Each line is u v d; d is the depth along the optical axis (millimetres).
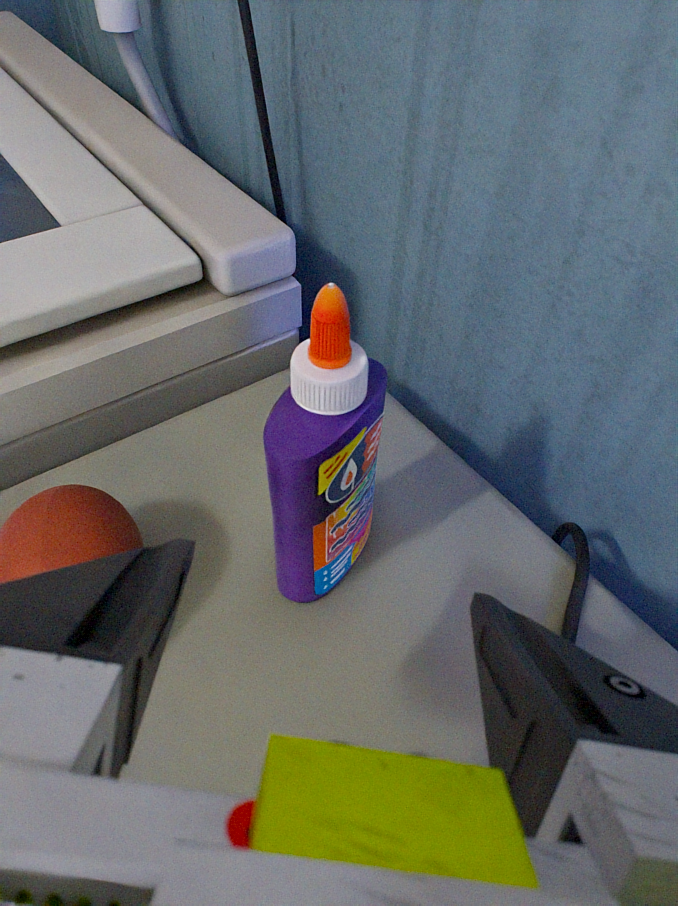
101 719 84
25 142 483
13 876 64
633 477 339
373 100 378
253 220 399
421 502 324
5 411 351
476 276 371
